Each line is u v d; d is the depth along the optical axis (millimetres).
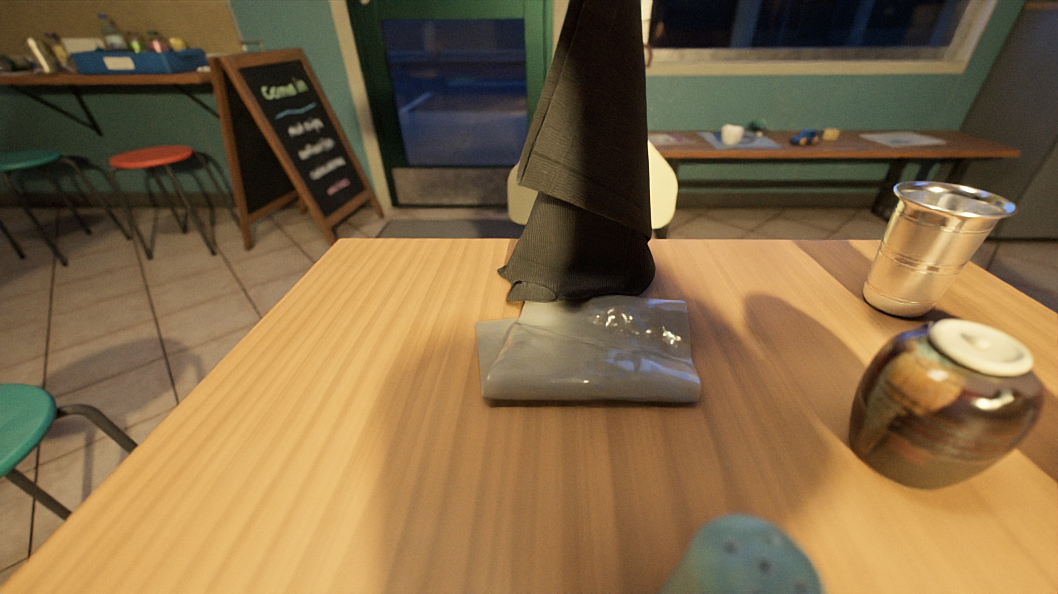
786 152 1875
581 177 316
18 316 1656
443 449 258
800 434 265
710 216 2410
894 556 205
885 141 1964
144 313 1665
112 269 1959
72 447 1148
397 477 242
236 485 239
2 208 2601
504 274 417
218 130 2322
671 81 2133
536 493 233
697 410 281
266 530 218
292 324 363
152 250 2115
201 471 246
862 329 351
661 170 892
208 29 2037
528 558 206
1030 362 191
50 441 1165
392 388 300
